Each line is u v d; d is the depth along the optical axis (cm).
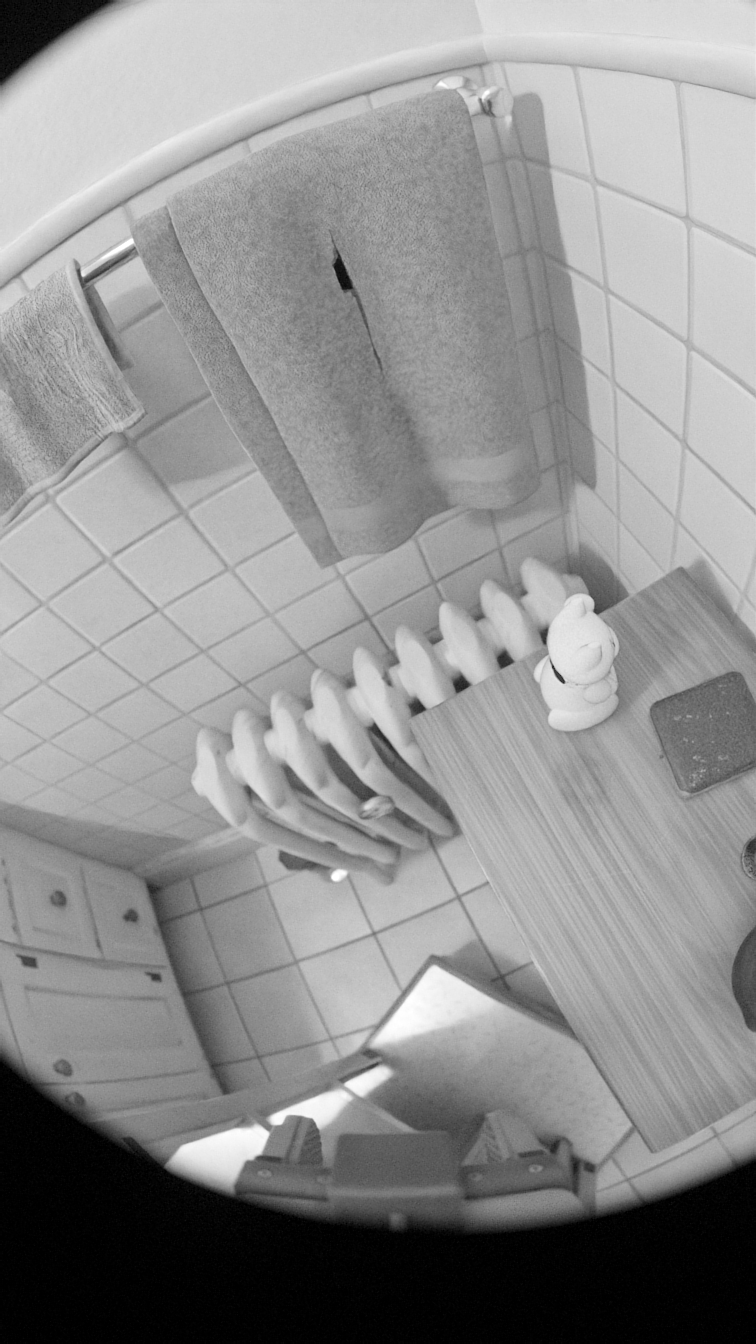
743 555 48.5
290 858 106.9
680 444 50.0
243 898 122.4
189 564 64.8
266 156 31.8
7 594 54.2
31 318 31.2
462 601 93.5
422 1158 9.0
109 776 86.1
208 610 71.2
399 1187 7.5
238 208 32.9
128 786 90.5
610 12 23.1
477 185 39.1
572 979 38.3
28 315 31.0
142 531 58.6
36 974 63.7
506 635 74.5
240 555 67.5
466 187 38.7
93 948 83.1
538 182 45.6
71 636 63.1
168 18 24.4
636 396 53.0
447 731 53.4
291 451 50.2
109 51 24.2
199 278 35.7
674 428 49.5
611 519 75.1
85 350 35.0
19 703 65.7
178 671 76.3
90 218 33.9
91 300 35.5
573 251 48.1
